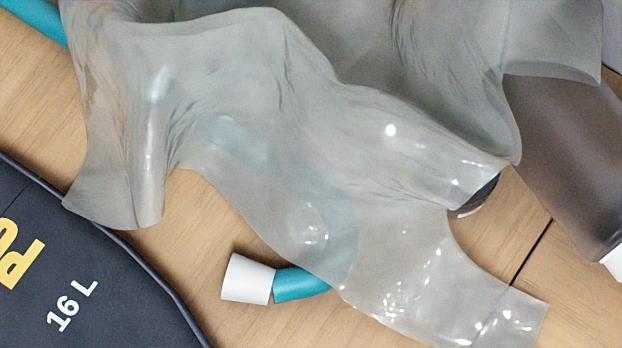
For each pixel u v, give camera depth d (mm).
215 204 882
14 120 899
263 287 838
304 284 842
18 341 820
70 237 838
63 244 836
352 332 858
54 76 908
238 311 862
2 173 853
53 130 897
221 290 866
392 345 856
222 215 880
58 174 888
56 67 910
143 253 873
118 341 817
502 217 880
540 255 873
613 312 862
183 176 888
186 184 886
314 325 859
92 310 823
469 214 872
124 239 875
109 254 837
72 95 904
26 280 828
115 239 847
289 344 855
